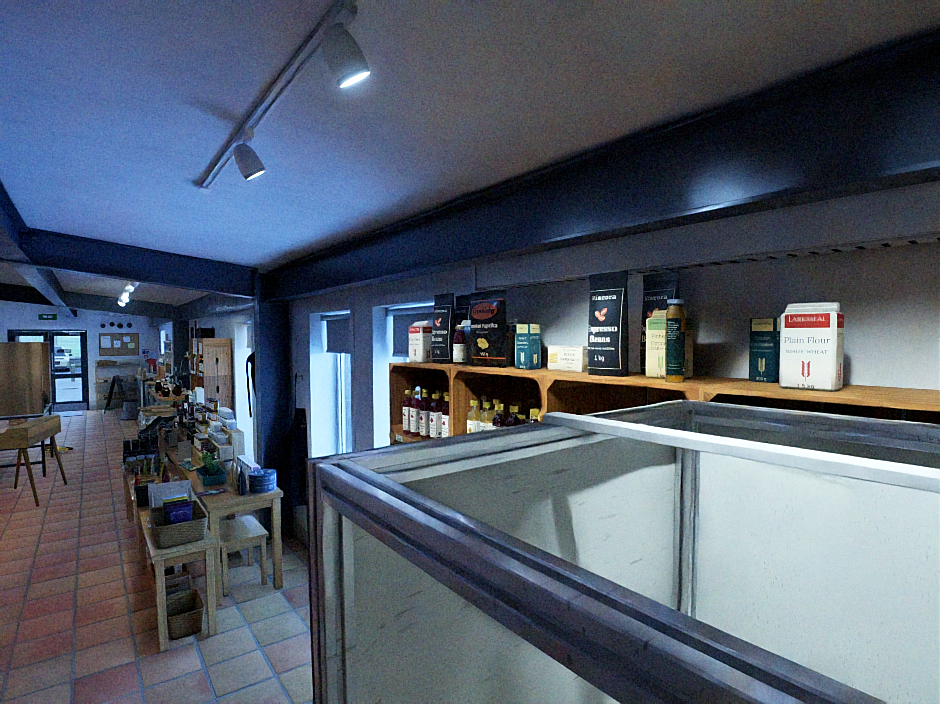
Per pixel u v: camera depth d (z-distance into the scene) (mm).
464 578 348
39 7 1058
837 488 902
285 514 4560
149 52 1216
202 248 3628
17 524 4714
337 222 2665
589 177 1644
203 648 2857
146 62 1262
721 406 1026
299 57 1172
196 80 1338
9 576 3658
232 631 3036
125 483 4923
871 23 919
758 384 1219
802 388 1081
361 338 3362
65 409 12173
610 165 1577
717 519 1080
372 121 1508
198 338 6304
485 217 2072
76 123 1650
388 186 2061
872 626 854
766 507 998
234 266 4208
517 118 1422
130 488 4177
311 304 4085
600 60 1125
